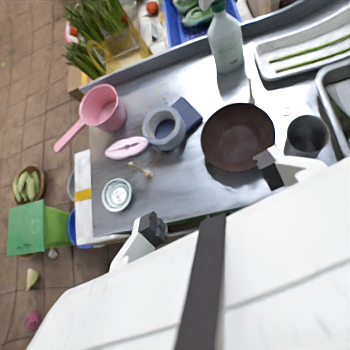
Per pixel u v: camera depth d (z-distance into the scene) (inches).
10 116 88.42
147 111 28.17
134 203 25.73
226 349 2.51
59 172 71.68
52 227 51.46
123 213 25.88
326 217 2.87
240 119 23.48
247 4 35.46
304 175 3.99
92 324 3.84
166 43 38.68
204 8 18.20
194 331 2.38
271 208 3.49
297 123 18.97
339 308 2.20
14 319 64.32
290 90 23.08
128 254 5.48
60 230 53.75
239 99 24.65
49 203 70.08
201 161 24.36
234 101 24.78
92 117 29.13
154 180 25.62
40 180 73.56
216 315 2.41
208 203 23.05
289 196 3.46
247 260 3.11
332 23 22.48
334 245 2.56
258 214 3.55
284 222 3.20
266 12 27.19
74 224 55.19
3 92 94.35
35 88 87.12
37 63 91.21
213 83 26.14
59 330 4.17
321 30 22.86
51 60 88.27
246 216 3.66
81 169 43.23
